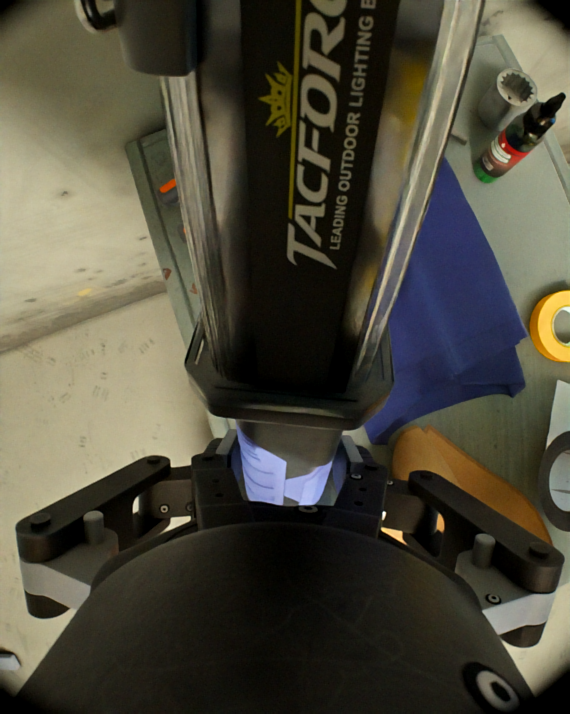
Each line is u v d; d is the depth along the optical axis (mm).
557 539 364
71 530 90
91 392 1136
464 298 360
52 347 1146
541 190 370
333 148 56
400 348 367
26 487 1147
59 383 1143
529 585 78
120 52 301
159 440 1121
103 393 1134
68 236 599
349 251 70
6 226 501
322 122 53
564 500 334
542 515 366
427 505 123
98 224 597
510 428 370
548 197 369
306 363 99
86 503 100
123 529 109
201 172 62
